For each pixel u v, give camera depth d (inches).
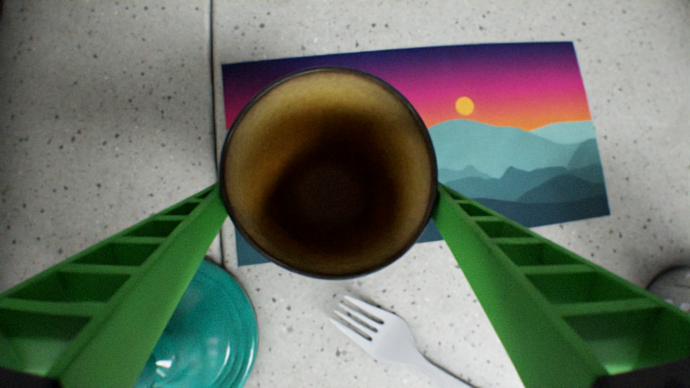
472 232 4.16
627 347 2.82
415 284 8.89
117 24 9.24
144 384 5.56
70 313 2.53
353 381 8.51
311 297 8.69
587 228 9.36
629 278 9.27
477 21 9.90
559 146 9.56
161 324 3.40
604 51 10.09
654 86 10.09
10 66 8.90
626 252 9.35
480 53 9.74
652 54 10.24
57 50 9.04
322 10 9.64
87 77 9.01
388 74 9.49
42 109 8.82
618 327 2.72
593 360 2.16
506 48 9.82
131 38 9.21
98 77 9.03
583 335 2.73
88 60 9.07
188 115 9.05
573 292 3.34
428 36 9.74
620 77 10.02
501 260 3.47
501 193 9.28
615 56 10.10
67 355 2.11
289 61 9.36
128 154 8.83
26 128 8.73
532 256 3.91
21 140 8.68
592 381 2.06
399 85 9.47
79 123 8.84
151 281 3.23
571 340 2.36
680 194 9.70
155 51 9.21
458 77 9.61
